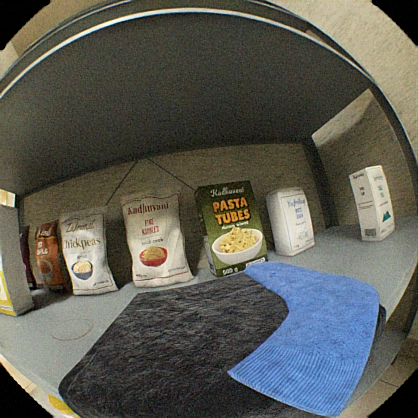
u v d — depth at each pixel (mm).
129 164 440
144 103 246
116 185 424
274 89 263
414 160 140
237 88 256
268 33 127
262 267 258
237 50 165
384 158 251
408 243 102
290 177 510
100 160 385
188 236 432
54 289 234
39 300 165
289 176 510
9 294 74
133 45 121
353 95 243
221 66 198
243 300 170
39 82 84
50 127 184
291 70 204
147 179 441
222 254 303
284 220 316
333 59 150
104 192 416
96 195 410
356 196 225
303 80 228
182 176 457
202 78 220
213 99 281
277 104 315
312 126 426
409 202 188
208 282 267
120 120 268
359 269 135
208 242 308
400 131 158
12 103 68
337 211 482
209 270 368
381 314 51
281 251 333
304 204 336
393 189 240
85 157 341
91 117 224
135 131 321
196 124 358
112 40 98
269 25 111
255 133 448
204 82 230
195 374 64
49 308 146
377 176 186
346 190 426
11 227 124
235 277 264
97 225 286
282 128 432
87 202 402
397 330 133
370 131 271
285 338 75
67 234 257
